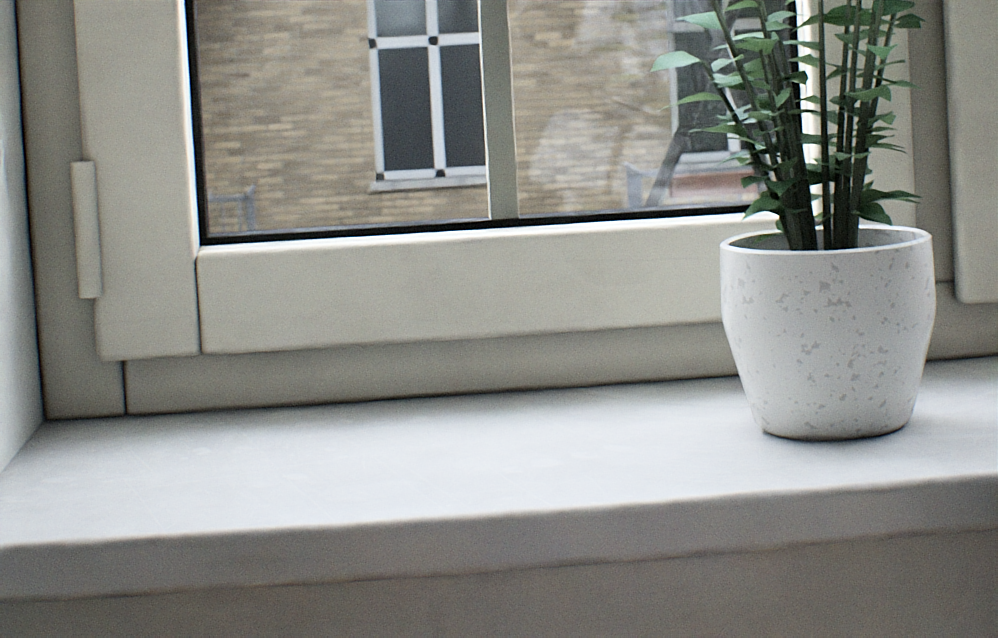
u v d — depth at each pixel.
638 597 0.996
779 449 1.064
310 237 1.255
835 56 1.249
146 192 1.207
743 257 1.080
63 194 1.224
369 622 0.983
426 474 1.047
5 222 1.153
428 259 1.227
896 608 1.011
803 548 1.004
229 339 1.216
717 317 1.248
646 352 1.266
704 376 1.271
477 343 1.254
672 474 1.021
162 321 1.211
